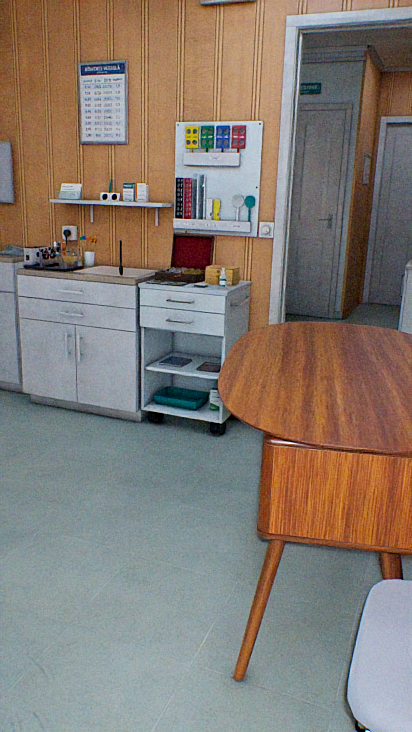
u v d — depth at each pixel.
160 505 2.540
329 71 5.834
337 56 5.775
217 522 2.424
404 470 1.426
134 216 3.580
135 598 1.961
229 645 1.771
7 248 3.857
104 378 3.370
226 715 1.535
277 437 1.469
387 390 1.710
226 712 1.544
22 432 3.245
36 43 3.545
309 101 5.968
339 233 6.156
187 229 3.460
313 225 6.250
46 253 3.389
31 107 3.660
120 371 3.319
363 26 2.925
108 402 3.400
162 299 3.131
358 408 1.560
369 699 1.028
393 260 7.149
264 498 1.510
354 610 1.935
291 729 1.500
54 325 3.410
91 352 3.360
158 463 2.927
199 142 3.310
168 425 3.399
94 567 2.115
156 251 3.582
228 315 3.076
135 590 2.000
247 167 3.244
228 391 1.662
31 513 2.449
